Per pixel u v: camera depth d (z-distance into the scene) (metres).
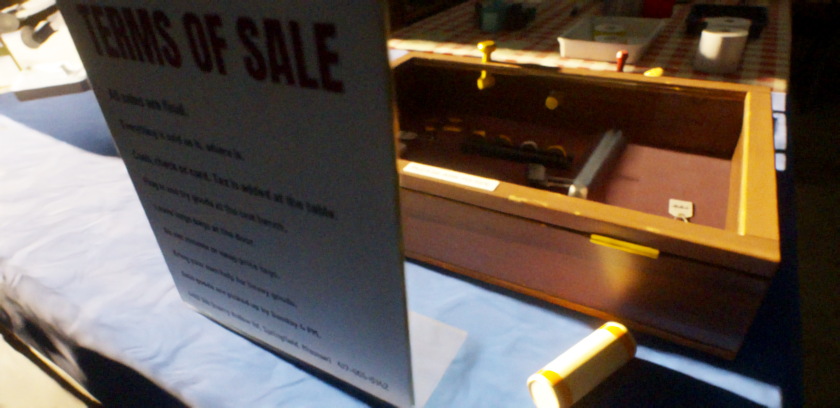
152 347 0.355
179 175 0.289
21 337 0.600
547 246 0.344
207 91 0.235
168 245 0.347
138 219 0.504
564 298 0.360
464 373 0.321
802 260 1.502
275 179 0.243
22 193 0.567
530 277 0.366
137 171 0.314
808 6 2.426
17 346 1.383
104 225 0.498
